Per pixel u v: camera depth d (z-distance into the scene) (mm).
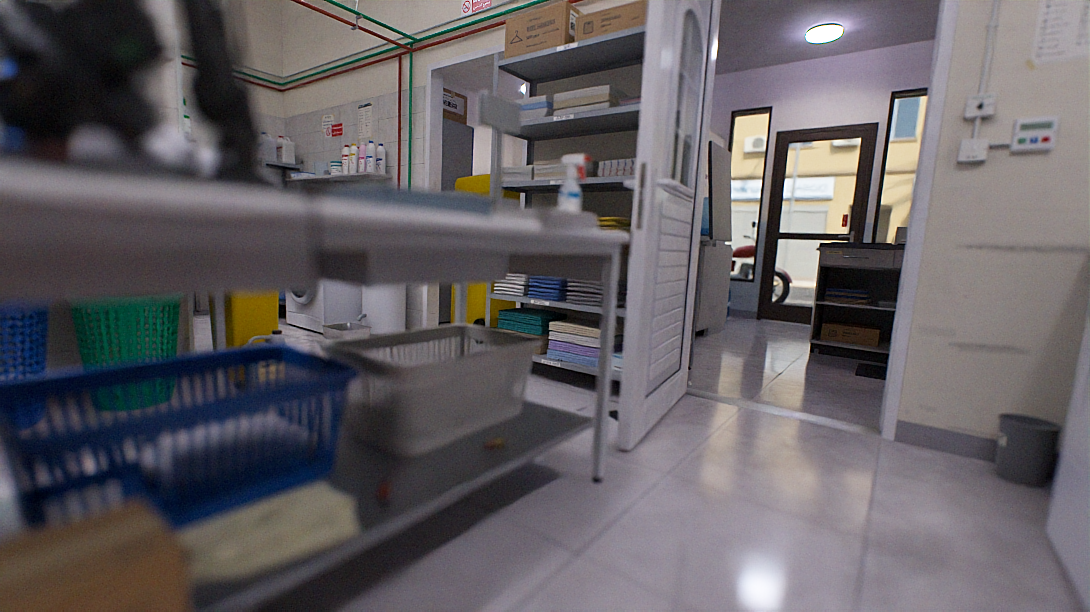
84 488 796
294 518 946
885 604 1140
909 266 2095
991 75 1901
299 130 5014
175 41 2542
